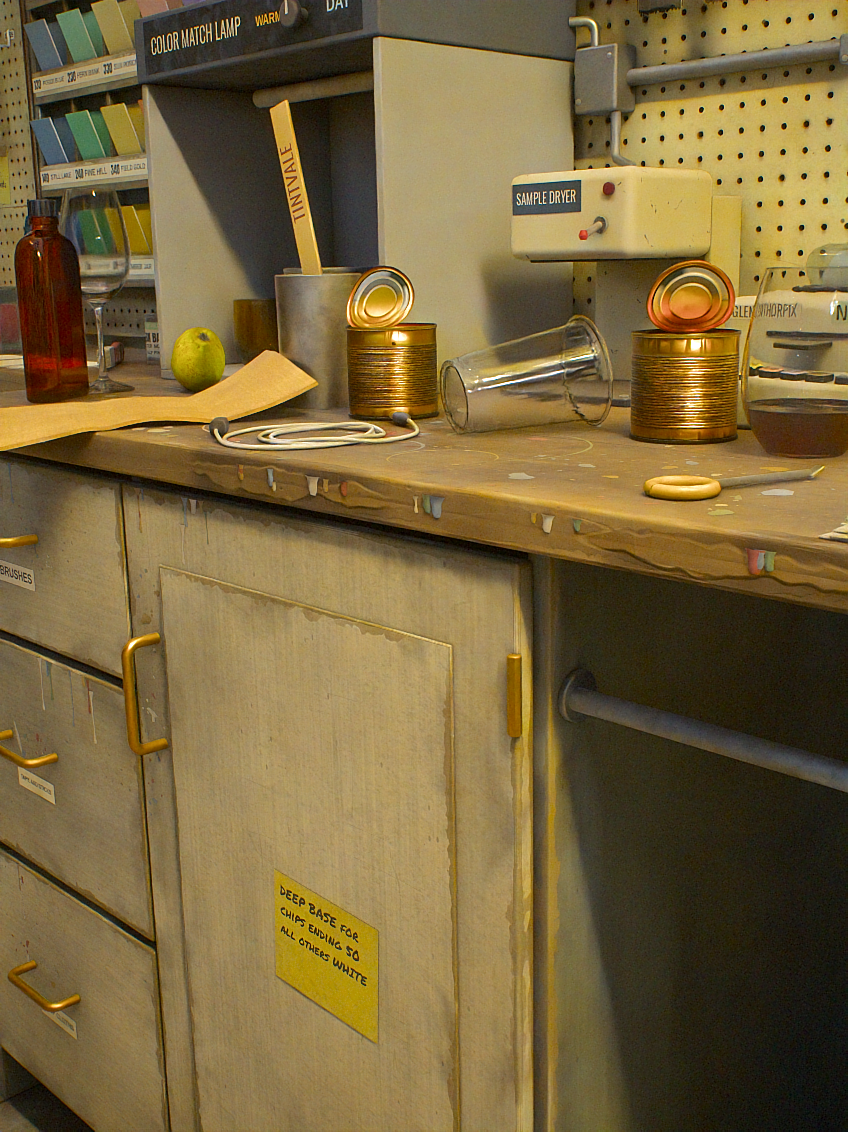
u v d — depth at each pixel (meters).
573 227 1.266
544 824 0.864
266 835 1.074
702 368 0.982
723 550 0.693
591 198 1.244
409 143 1.327
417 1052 0.976
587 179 1.244
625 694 0.898
